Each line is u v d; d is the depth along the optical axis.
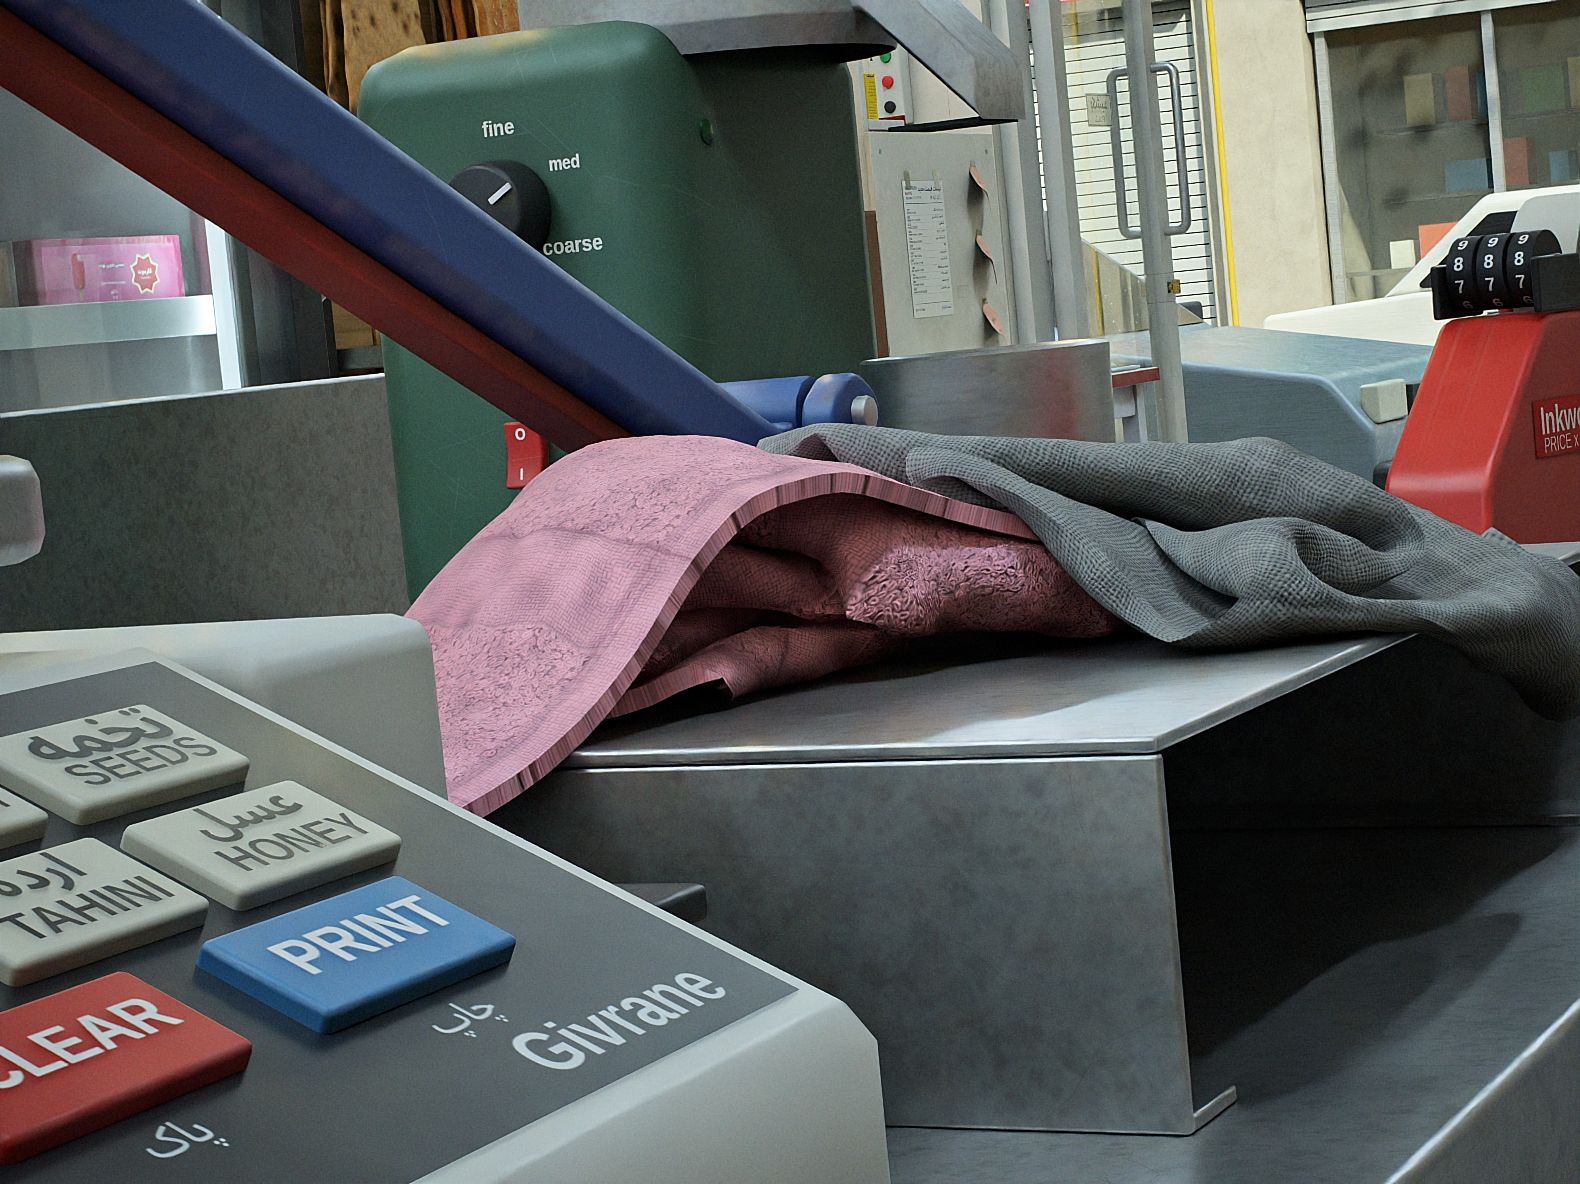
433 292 0.776
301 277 0.756
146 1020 0.365
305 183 0.725
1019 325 6.547
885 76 6.517
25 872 0.390
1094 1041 0.534
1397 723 0.813
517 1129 0.374
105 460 1.141
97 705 0.457
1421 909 0.695
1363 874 0.740
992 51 1.081
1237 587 0.630
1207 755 0.837
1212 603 0.656
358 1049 0.381
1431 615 0.636
